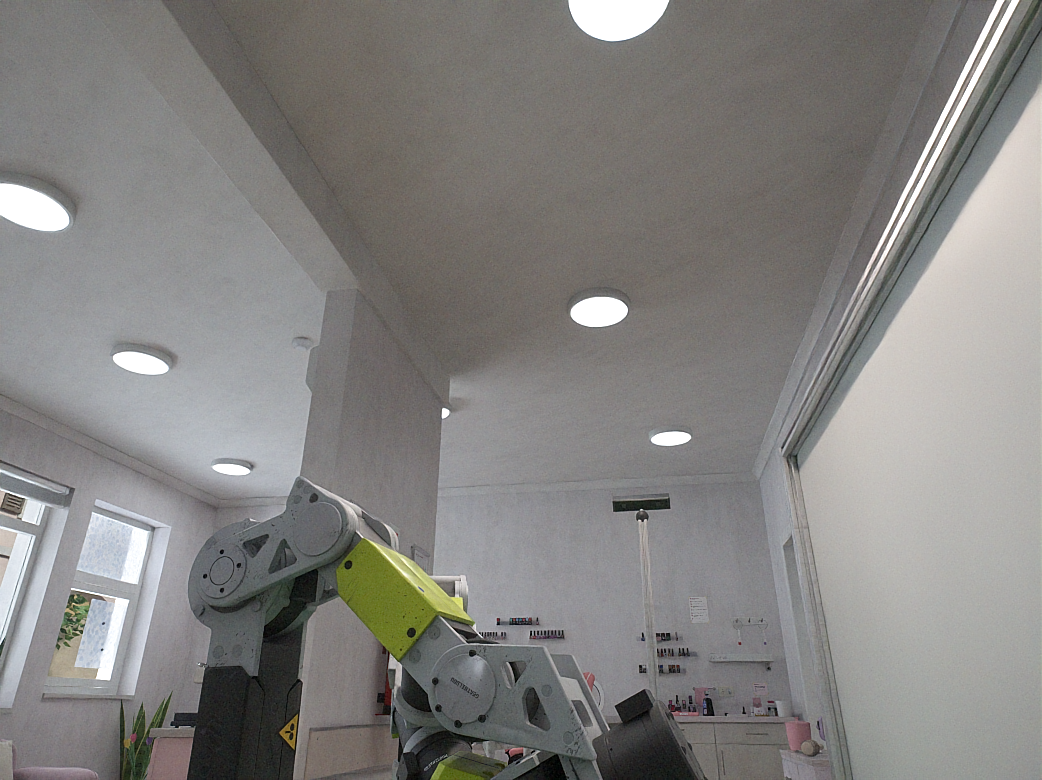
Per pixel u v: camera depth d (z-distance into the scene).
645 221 2.993
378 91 2.367
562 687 0.375
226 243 3.144
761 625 5.650
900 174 2.551
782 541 5.239
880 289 0.907
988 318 0.665
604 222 3.000
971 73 0.614
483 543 6.371
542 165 2.687
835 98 2.388
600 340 3.961
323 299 3.573
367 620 0.431
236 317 3.740
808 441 1.375
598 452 5.689
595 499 6.352
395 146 2.598
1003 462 0.656
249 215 2.965
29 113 2.459
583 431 5.260
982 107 0.629
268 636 0.494
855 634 1.155
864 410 1.035
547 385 4.514
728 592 5.803
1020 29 0.561
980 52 0.595
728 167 2.693
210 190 2.823
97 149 2.617
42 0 2.066
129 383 4.506
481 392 4.617
